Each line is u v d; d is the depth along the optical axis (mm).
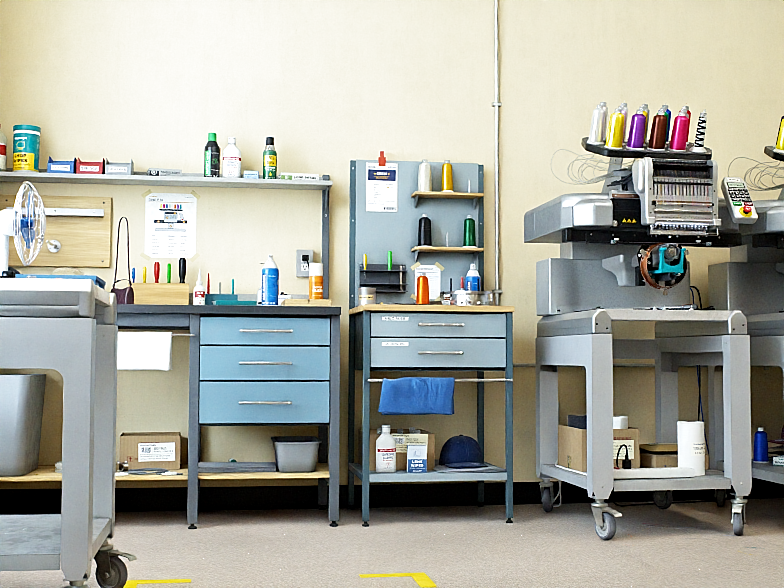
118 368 3952
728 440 3922
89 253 4467
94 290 2473
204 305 4027
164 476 4004
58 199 4460
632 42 4943
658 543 3722
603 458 3816
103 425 2918
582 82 4890
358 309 4270
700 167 3898
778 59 5061
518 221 4799
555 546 3666
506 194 4798
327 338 4124
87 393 2396
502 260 4776
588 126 4882
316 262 4639
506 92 4828
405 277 4650
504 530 4008
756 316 4289
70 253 4454
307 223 4643
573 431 4222
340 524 4142
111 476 2913
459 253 4699
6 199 4423
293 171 4647
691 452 3989
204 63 4613
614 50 4926
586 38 4907
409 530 4003
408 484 4641
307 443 4148
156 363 3975
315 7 4708
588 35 4910
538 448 4457
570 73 4884
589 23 4914
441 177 4707
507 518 4308
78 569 2369
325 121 4684
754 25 5051
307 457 4161
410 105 4751
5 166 4337
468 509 4563
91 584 3015
